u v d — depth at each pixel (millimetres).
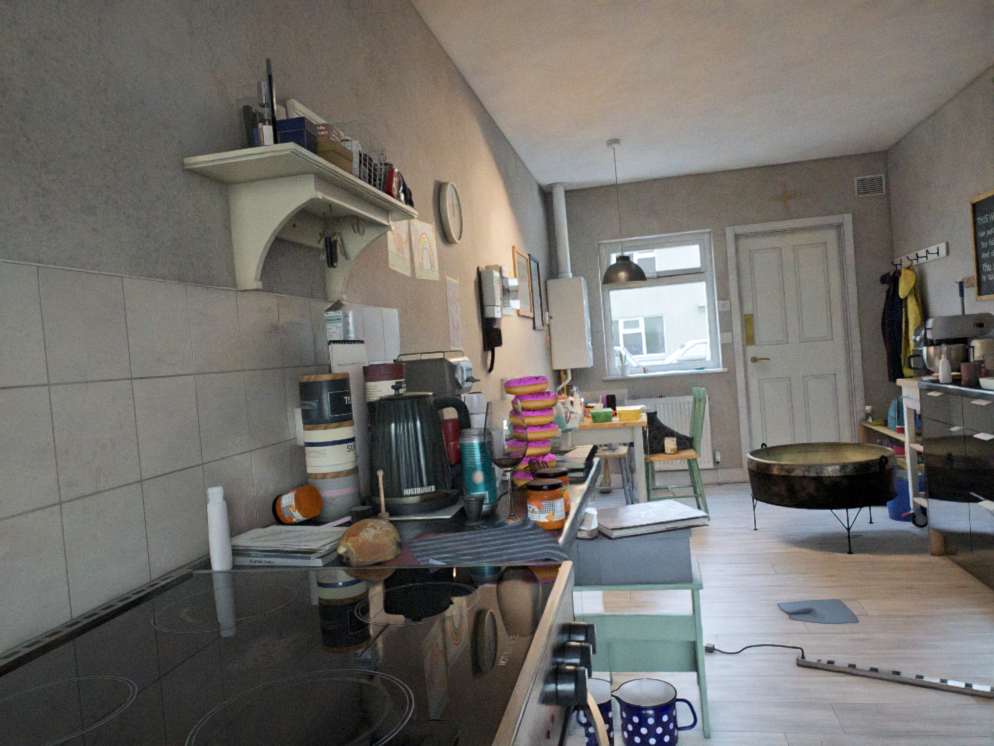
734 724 2302
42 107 983
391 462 1470
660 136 4812
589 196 6183
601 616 1954
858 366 5815
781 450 4703
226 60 1443
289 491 1469
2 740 633
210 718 642
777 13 3093
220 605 957
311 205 1649
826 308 5943
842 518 4653
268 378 1494
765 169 5904
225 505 1187
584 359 5789
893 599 3228
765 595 3406
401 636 797
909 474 4303
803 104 4378
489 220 3854
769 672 2634
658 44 3314
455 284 3058
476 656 728
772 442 6060
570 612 989
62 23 1030
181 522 1190
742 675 2628
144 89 1193
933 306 5028
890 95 4342
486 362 3526
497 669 694
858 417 5831
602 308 6294
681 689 2561
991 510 2969
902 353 5317
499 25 2990
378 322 2129
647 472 4909
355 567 1080
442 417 2066
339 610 899
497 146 4241
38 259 958
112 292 1075
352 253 1796
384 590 963
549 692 776
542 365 5342
